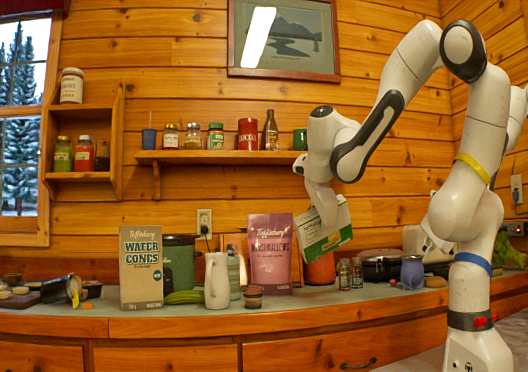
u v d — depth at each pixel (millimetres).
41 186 1444
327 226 1069
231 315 996
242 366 1017
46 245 1432
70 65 1527
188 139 1506
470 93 750
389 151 1849
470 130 749
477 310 747
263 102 1718
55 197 1438
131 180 1559
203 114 1652
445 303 1150
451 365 768
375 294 1194
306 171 1075
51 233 1459
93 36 1559
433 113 1938
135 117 1582
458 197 744
